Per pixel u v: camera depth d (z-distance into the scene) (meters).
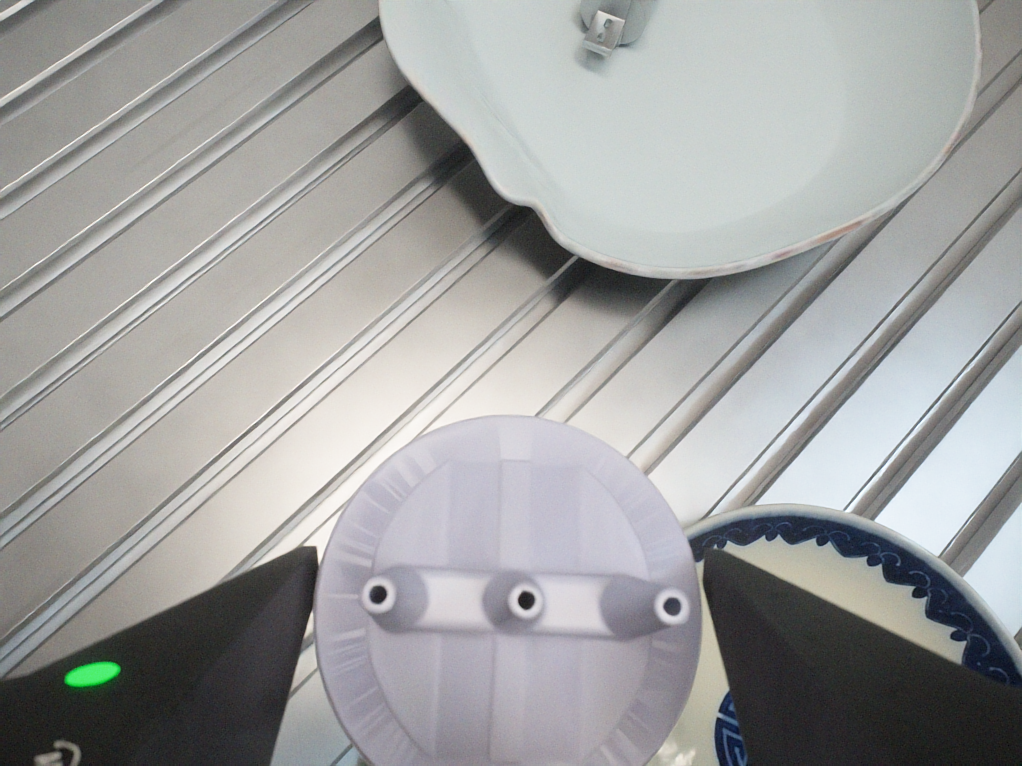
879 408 0.291
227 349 0.293
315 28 0.328
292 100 0.328
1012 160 0.328
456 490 0.113
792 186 0.311
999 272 0.311
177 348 0.282
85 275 0.289
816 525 0.247
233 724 0.080
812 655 0.077
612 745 0.105
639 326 0.308
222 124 0.312
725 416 0.286
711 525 0.242
